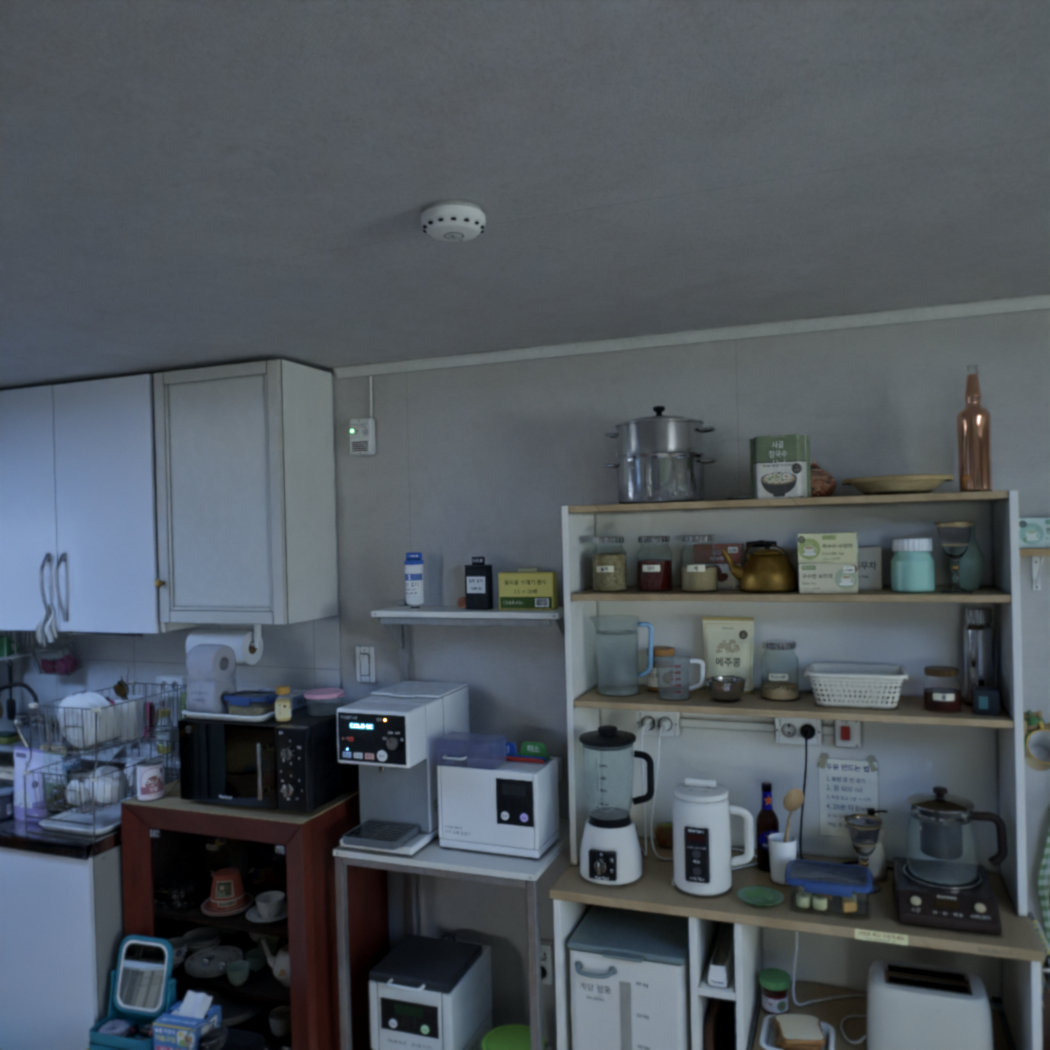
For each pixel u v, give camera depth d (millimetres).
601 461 2613
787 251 1787
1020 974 1970
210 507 2764
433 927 2830
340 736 2428
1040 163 1367
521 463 2703
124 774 2758
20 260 1710
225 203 1448
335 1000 2513
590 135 1233
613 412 2598
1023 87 1122
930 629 2274
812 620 2378
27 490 3036
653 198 1478
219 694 2587
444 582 2802
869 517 2323
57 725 3392
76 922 2552
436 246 1699
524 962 2719
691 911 2076
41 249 1649
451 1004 2388
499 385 2726
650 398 2558
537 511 2687
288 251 1704
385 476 2873
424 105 1132
